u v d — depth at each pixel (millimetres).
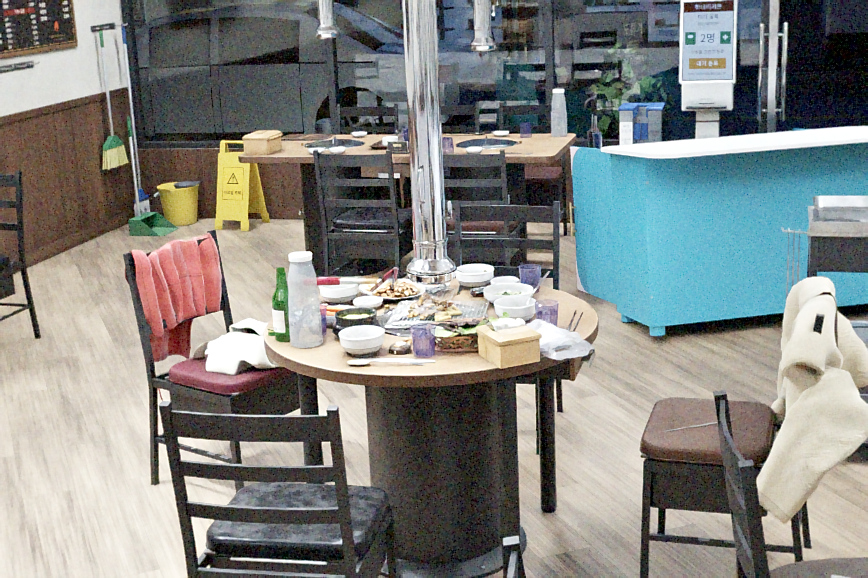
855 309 6274
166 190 8856
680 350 5775
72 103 8361
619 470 4505
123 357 6044
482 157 6194
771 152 5840
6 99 7659
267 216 8905
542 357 3449
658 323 5841
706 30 7657
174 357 6009
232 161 8698
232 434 2840
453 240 6411
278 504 3251
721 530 4017
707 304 5881
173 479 2937
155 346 4568
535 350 3401
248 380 4234
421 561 3817
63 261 8045
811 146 5878
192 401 4353
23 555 4064
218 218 8755
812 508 4141
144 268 4366
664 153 5474
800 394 3340
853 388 3338
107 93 8689
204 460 4764
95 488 4556
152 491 4508
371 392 3784
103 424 5182
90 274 7679
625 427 4898
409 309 3917
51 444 4992
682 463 3515
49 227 8148
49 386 5678
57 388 5646
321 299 4120
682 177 5763
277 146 7251
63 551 4079
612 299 6396
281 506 3239
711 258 5851
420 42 3593
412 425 3707
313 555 3035
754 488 2398
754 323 6123
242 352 4299
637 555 3880
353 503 3234
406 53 3625
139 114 9138
